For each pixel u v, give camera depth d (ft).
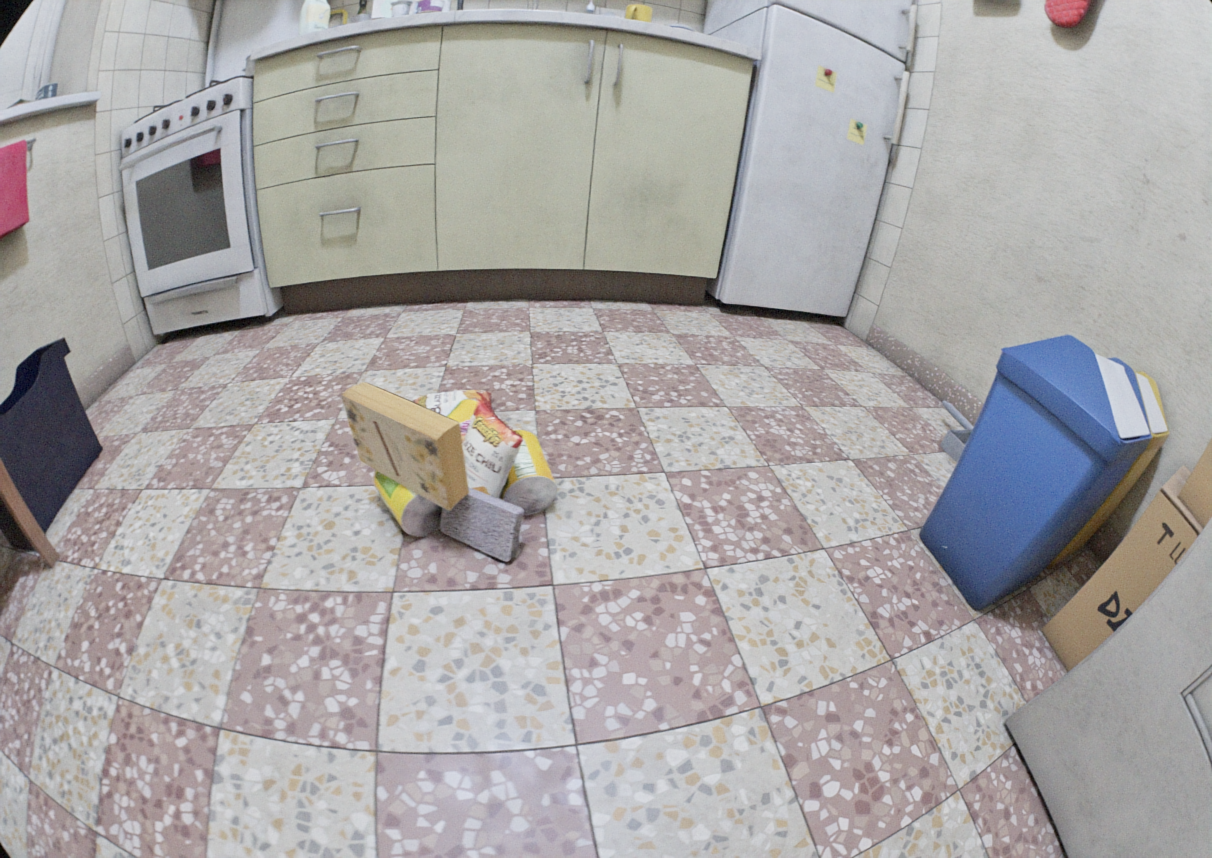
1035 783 0.870
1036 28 1.314
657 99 3.222
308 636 1.288
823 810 0.991
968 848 0.749
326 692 1.138
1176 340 1.221
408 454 1.543
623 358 3.437
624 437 2.557
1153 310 1.379
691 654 1.485
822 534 2.053
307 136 2.662
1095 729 0.691
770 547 1.958
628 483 2.232
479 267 3.917
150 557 1.295
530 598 1.616
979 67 2.152
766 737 1.222
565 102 3.112
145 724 0.725
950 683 1.346
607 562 1.806
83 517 1.270
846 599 1.726
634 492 2.181
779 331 4.497
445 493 1.558
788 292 4.598
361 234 3.407
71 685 0.602
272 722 0.981
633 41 2.826
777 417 2.953
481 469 1.759
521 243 3.867
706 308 4.802
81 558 1.082
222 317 3.250
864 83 3.124
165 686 0.888
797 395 3.275
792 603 1.701
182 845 0.460
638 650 1.483
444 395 2.410
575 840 0.916
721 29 3.578
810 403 3.194
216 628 1.175
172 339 3.266
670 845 0.920
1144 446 1.083
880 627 1.602
